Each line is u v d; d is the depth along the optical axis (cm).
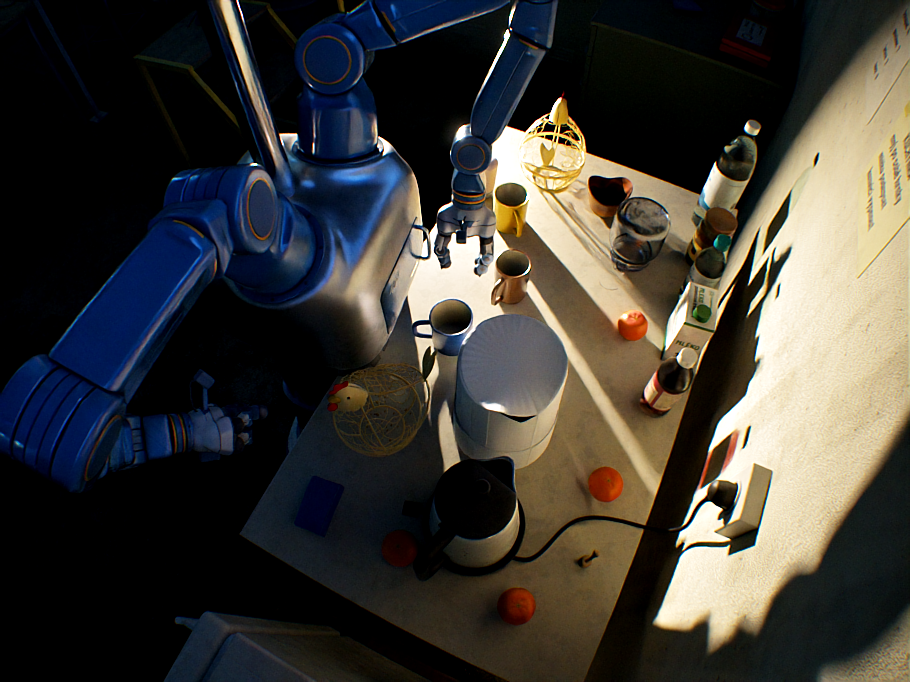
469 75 282.8
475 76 282.3
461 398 88.1
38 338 209.1
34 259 230.5
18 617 154.8
